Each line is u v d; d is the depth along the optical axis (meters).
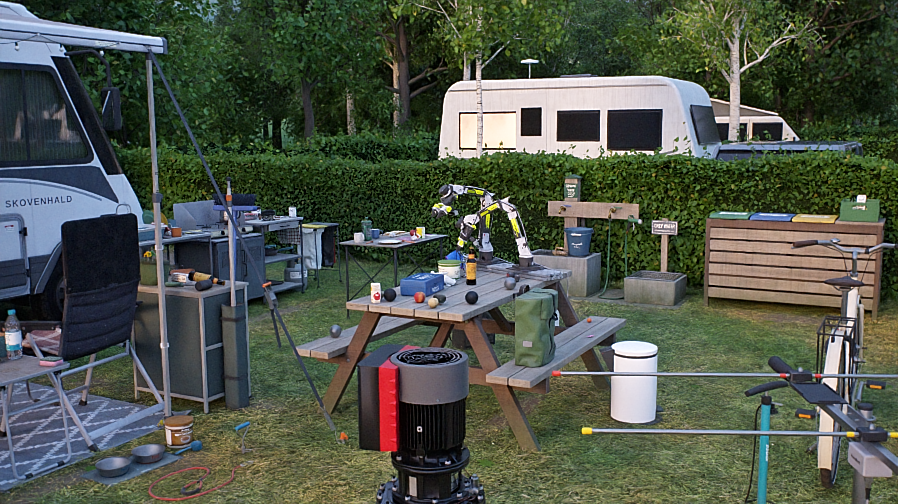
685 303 8.450
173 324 5.257
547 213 9.679
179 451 4.567
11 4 6.713
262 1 22.083
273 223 8.510
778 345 6.751
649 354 4.939
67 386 5.766
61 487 4.165
